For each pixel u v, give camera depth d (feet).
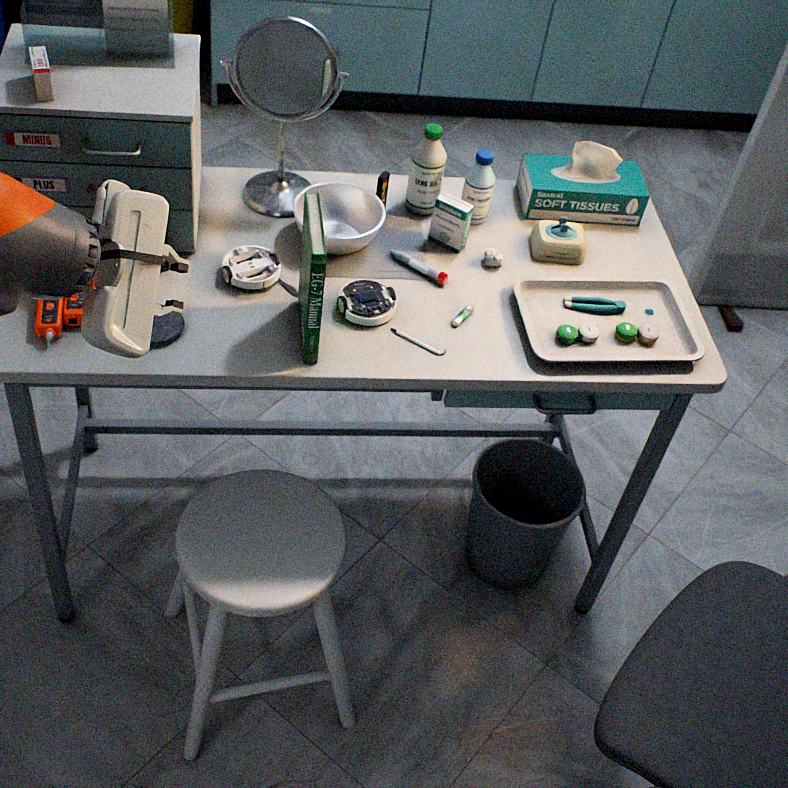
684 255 10.386
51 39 5.354
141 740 6.263
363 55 10.940
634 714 5.087
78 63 5.219
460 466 8.089
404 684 6.722
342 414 8.334
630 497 6.280
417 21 10.712
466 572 7.394
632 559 7.641
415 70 11.121
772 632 5.462
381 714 6.558
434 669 6.823
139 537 7.287
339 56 10.826
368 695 6.639
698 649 5.412
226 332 5.260
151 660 6.639
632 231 6.285
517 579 7.205
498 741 6.518
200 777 6.146
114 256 3.903
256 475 5.926
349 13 10.584
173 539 7.307
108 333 3.873
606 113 11.944
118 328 3.932
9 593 6.860
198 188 5.827
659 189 11.183
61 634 6.695
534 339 5.371
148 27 5.244
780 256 9.435
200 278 5.530
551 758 6.479
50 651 6.603
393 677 6.749
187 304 5.374
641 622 7.263
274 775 6.205
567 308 5.681
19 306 5.222
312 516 5.772
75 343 5.084
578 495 6.968
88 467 7.669
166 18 5.227
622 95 11.569
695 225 10.780
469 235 6.070
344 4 10.520
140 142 5.077
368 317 5.383
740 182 8.804
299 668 6.718
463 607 7.185
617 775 6.449
